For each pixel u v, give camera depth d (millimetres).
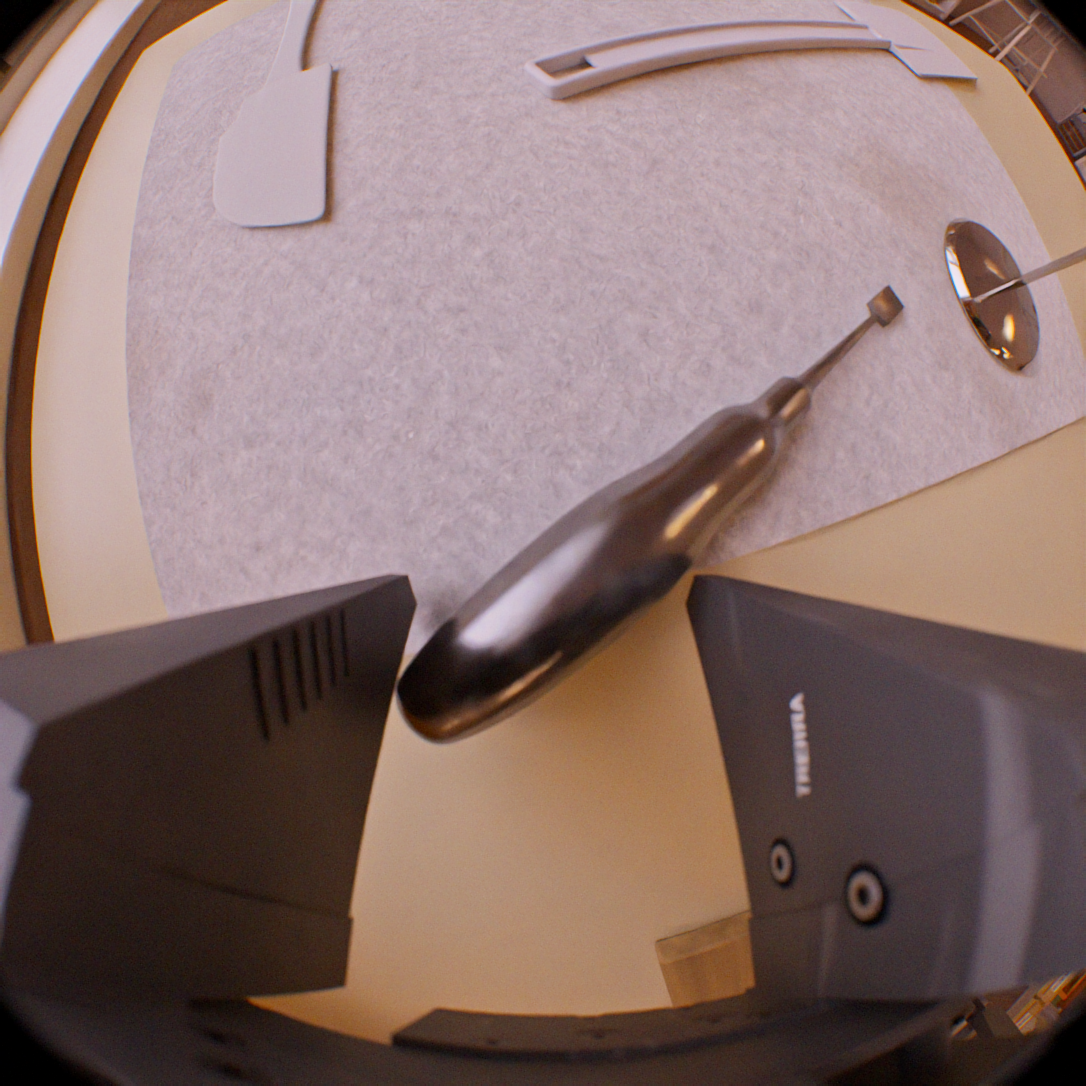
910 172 108
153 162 101
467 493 113
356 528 113
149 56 94
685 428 113
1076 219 111
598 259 110
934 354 113
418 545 113
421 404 111
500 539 113
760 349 112
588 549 86
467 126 106
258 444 111
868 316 112
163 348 108
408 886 122
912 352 112
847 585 119
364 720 74
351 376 110
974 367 113
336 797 59
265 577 113
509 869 122
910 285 111
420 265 109
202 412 109
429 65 103
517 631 84
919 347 112
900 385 113
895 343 112
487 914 123
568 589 85
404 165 106
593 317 111
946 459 115
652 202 109
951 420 114
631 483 93
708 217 109
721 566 117
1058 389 114
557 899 123
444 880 122
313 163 102
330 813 56
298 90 98
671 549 88
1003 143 108
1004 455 118
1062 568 122
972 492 118
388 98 104
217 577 112
